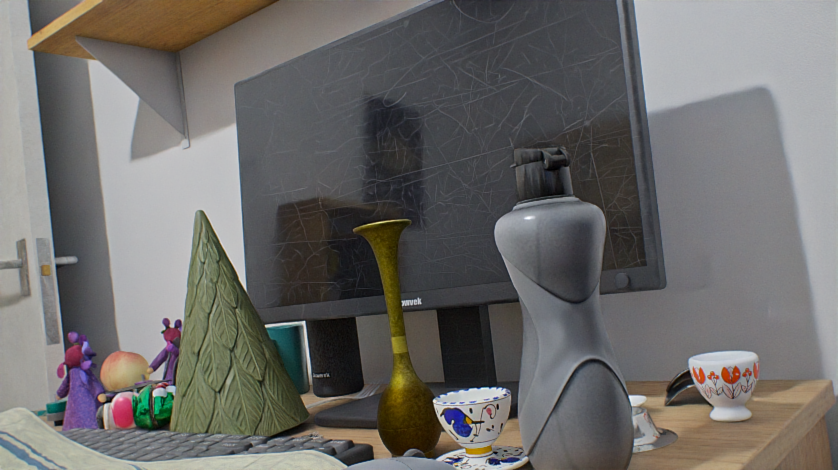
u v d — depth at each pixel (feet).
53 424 3.492
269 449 1.925
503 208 2.315
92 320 5.225
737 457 1.601
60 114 5.384
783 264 2.403
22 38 4.527
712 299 2.548
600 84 2.118
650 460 1.661
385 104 2.640
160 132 4.594
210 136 4.278
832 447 2.337
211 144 4.276
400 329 1.955
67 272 5.423
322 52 2.854
